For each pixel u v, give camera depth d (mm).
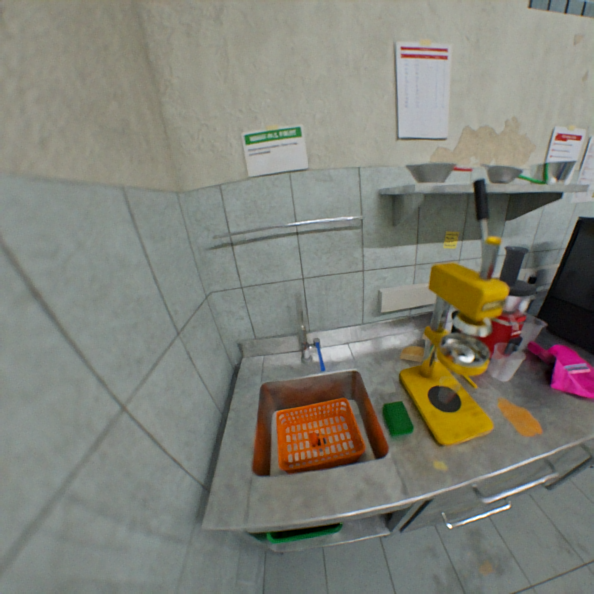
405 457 462
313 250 770
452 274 447
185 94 507
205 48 460
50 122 228
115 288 336
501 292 361
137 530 269
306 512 384
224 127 563
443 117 581
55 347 220
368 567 692
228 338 908
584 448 445
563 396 501
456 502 527
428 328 599
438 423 501
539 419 462
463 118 590
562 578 545
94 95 297
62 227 243
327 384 820
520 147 638
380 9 445
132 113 396
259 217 700
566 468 606
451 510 586
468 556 662
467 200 719
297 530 736
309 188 671
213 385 690
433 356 611
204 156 595
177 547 336
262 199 674
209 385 660
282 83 522
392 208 720
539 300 973
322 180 662
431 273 531
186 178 619
